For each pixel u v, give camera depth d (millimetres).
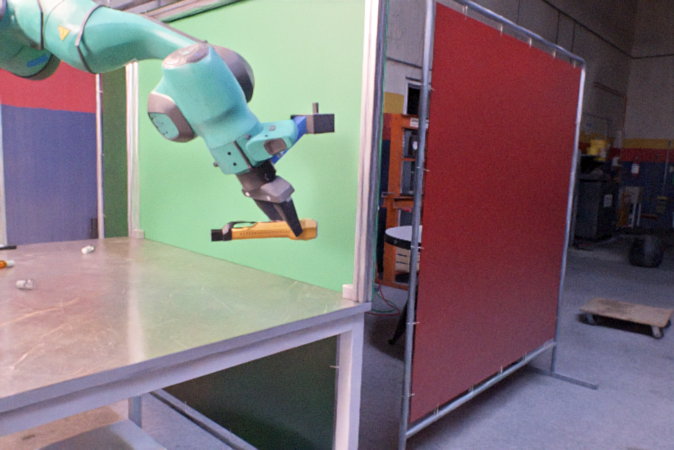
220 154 762
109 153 2272
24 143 2987
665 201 11115
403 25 5413
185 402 1989
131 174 1776
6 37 873
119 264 1372
